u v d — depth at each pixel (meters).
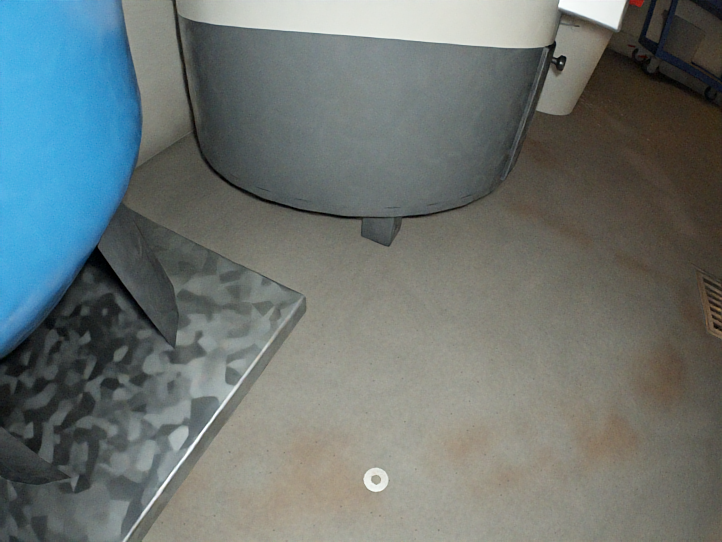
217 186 0.526
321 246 0.455
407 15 0.251
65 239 0.134
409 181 0.373
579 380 0.348
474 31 0.267
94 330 0.299
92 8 0.116
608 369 0.357
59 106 0.112
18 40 0.081
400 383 0.341
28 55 0.089
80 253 0.152
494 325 0.392
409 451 0.297
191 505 0.250
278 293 0.347
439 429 0.311
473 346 0.372
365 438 0.303
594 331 0.392
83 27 0.114
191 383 0.278
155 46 0.482
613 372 0.354
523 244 0.485
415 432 0.309
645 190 0.633
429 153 0.351
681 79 1.702
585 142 0.742
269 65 0.295
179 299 0.333
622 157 0.721
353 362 0.353
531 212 0.536
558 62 0.414
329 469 0.283
